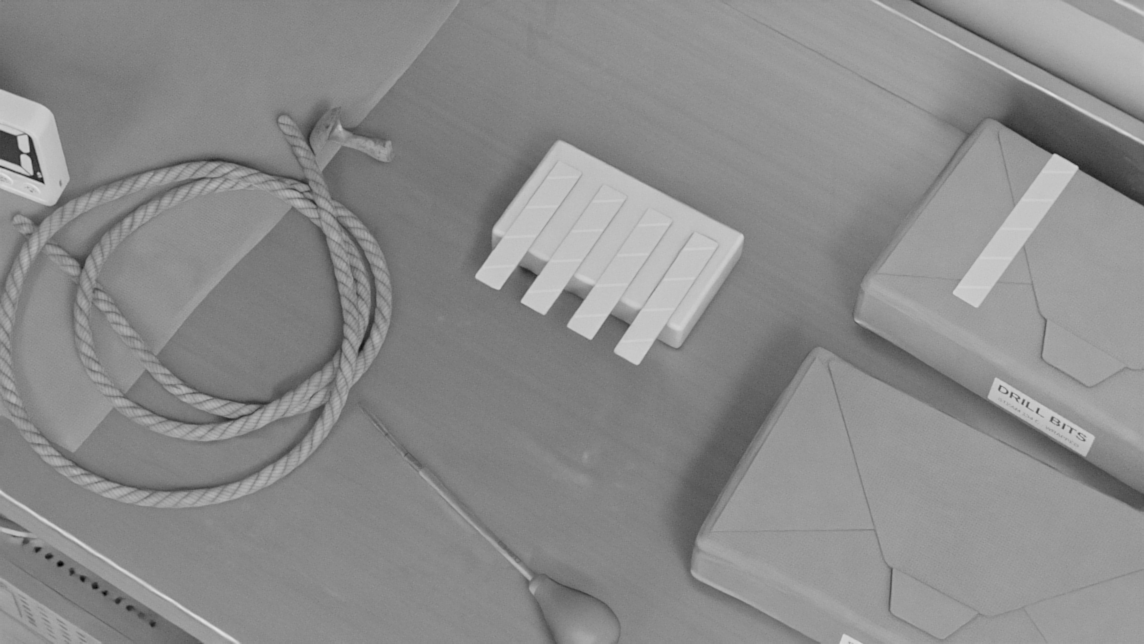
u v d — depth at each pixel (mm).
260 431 1708
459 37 1864
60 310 1746
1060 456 1716
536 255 1747
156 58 1847
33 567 2312
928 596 1597
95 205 1778
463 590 1657
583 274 1738
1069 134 1769
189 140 1814
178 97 1832
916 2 1801
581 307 1724
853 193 1810
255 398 1719
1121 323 1695
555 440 1711
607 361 1740
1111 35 1708
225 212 1787
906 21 1776
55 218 1756
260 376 1727
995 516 1626
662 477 1700
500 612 1651
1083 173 1750
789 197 1807
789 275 1777
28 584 2303
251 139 1816
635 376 1735
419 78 1846
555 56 1858
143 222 1774
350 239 1770
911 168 1821
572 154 1783
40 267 1761
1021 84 1757
